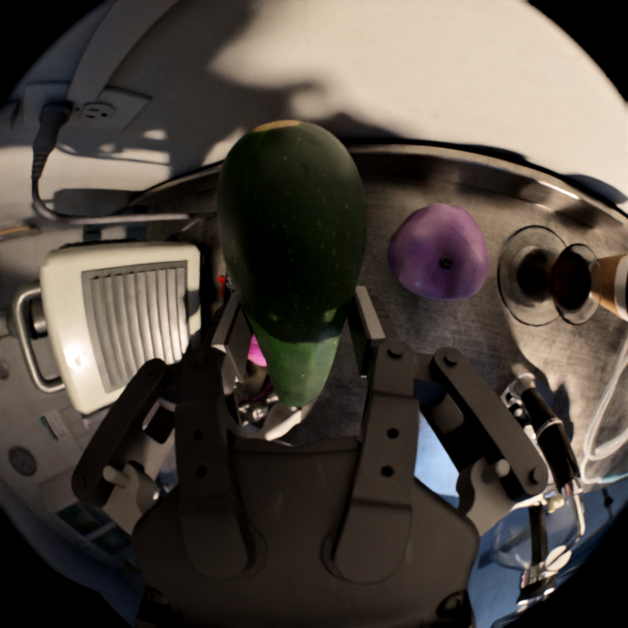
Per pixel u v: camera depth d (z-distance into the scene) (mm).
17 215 192
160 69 60
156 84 74
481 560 837
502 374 199
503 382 199
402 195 218
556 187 98
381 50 60
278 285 61
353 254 64
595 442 108
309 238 52
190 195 366
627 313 54
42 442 617
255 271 59
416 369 68
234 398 78
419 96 93
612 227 74
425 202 209
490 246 186
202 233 364
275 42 59
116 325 226
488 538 907
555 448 78
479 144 123
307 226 51
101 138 114
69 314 163
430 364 68
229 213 52
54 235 772
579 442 131
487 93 63
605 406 100
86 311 183
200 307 380
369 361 79
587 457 105
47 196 195
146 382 59
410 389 57
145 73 58
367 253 249
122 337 235
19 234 375
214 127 157
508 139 96
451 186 191
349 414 300
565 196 98
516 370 190
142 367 64
